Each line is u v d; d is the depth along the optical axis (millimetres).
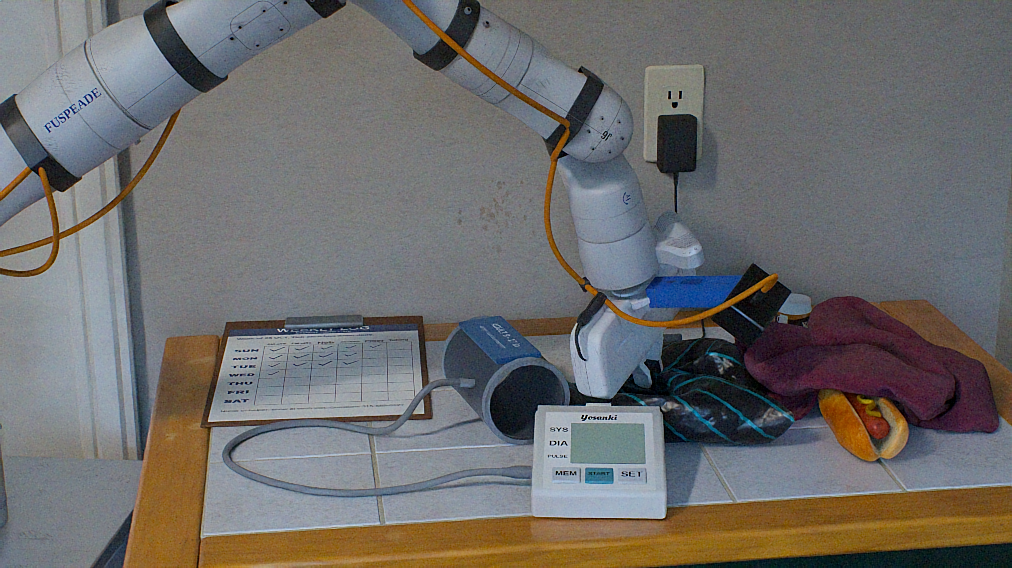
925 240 2094
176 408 1750
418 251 2016
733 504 1519
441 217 2007
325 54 1933
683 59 1987
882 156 2054
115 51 1402
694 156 1984
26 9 1861
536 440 1546
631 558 1460
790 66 2006
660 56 1982
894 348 1728
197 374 1844
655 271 1647
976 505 1512
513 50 1497
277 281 2006
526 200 2014
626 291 1671
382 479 1578
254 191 1970
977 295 2125
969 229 2097
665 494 1483
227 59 1411
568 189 1614
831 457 1616
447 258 2023
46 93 1416
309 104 1947
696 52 1986
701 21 1976
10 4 1857
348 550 1439
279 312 2017
